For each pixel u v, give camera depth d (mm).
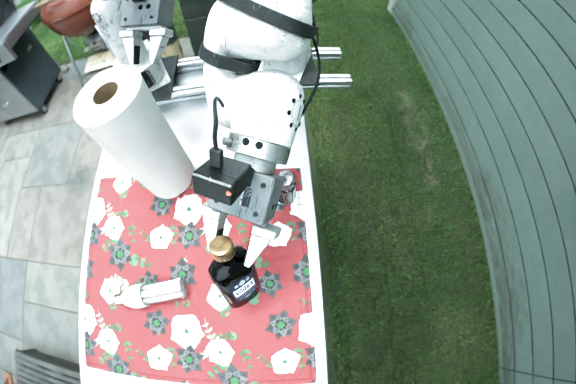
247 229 513
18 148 1613
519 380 866
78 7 1052
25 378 810
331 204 1477
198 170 223
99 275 461
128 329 423
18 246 1295
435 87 1851
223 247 301
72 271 1271
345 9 2311
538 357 790
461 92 1538
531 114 961
